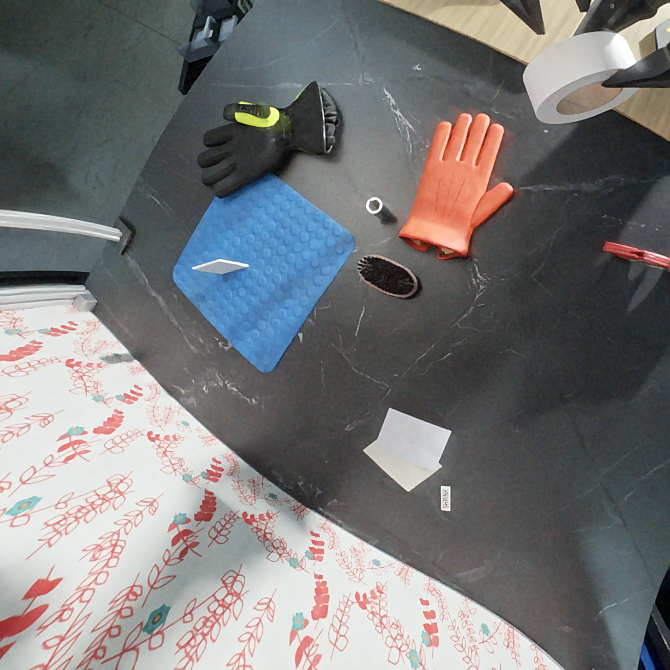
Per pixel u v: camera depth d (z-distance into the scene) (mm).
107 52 1784
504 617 499
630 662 484
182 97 1673
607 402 588
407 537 537
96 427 436
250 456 571
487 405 594
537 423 585
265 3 777
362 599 421
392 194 672
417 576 506
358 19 753
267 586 379
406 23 747
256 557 400
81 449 406
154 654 311
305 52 740
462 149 673
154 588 337
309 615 375
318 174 683
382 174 680
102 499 374
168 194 684
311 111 666
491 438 581
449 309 629
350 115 706
